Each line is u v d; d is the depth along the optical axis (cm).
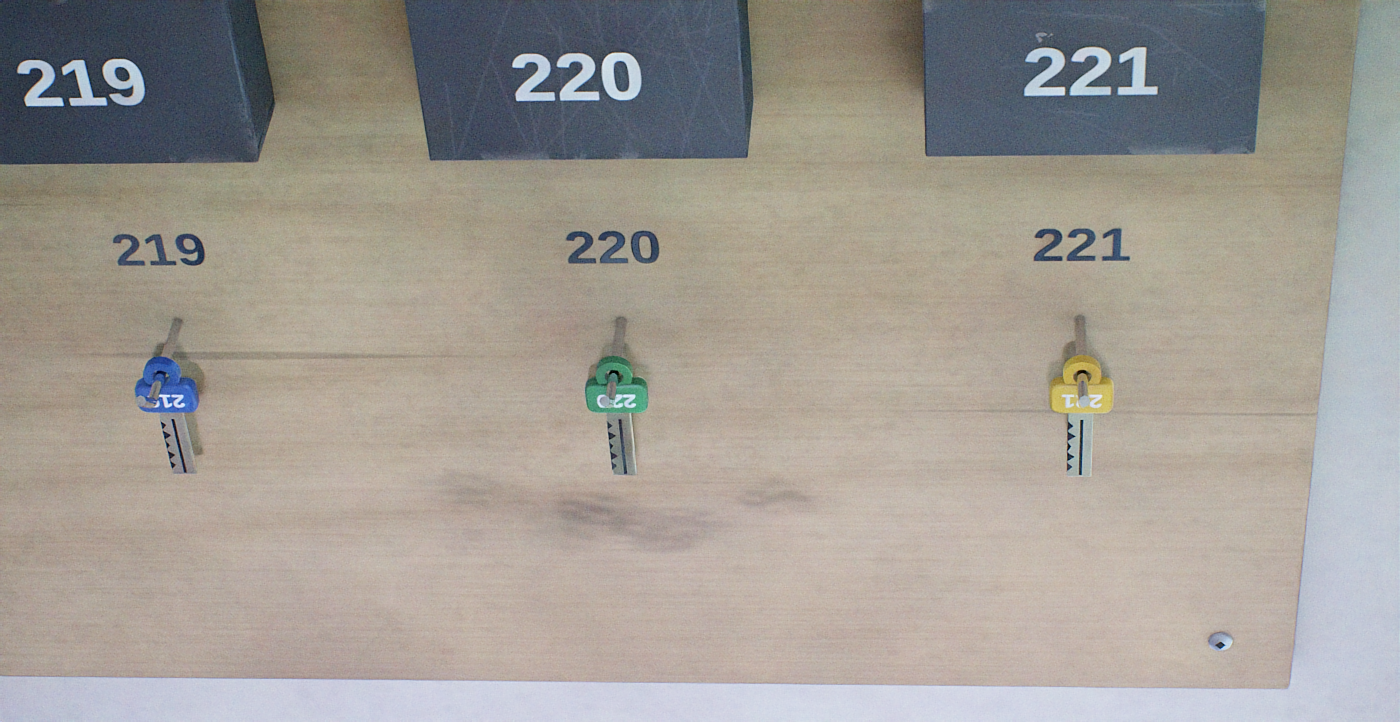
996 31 93.1
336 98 101.2
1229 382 106.8
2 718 127.4
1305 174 100.1
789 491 112.2
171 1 94.8
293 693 124.8
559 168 102.5
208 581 118.2
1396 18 97.5
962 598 115.4
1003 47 93.5
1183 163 100.2
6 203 105.5
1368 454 110.8
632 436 106.7
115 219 105.6
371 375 109.8
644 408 105.5
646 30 94.1
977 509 112.1
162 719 126.6
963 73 94.3
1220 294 104.0
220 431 112.4
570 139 97.3
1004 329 105.9
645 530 114.3
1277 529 111.6
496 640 119.2
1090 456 105.6
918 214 102.6
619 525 114.2
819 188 102.2
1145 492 110.8
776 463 111.3
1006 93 94.7
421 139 102.1
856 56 98.3
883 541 113.6
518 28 94.4
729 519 113.5
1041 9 92.4
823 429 109.9
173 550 117.1
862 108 99.7
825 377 108.1
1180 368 106.5
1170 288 104.0
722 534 114.1
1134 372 106.8
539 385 109.5
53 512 116.2
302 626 119.5
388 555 116.3
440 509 114.3
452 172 103.0
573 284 106.0
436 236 105.0
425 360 109.1
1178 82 93.9
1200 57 93.1
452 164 102.7
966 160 100.9
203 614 119.5
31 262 107.3
